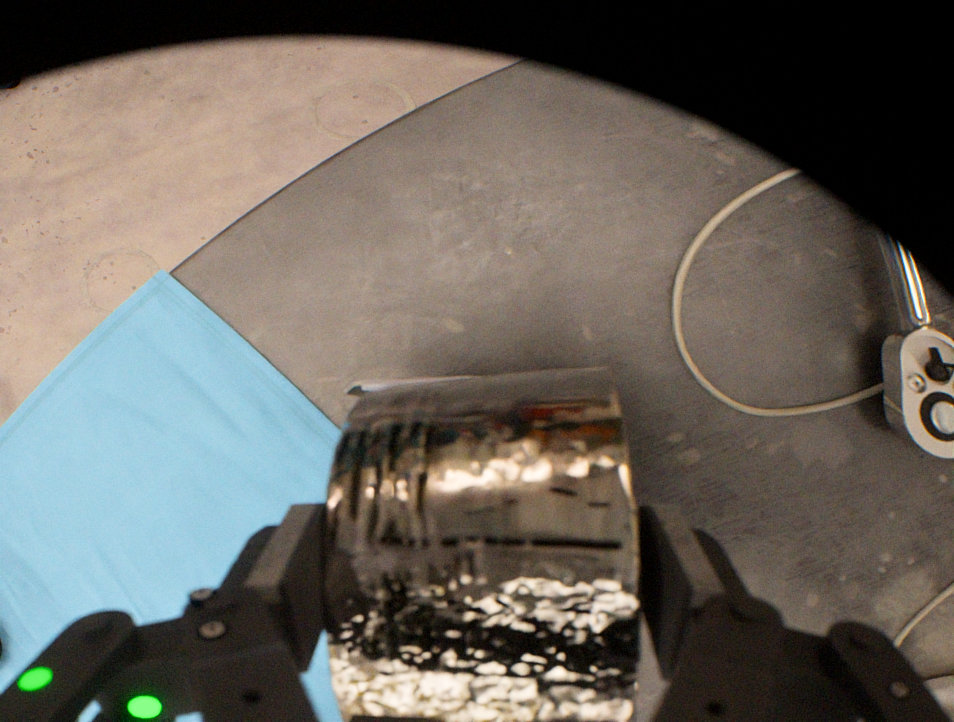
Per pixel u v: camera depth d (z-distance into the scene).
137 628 0.104
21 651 0.358
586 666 0.116
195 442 0.244
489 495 0.117
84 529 0.288
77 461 0.265
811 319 0.140
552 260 0.160
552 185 0.140
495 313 0.179
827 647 0.080
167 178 0.721
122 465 0.260
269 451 0.238
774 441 0.174
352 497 0.127
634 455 0.197
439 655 0.125
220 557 0.277
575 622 0.113
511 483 0.116
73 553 0.299
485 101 0.121
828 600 0.201
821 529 0.186
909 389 0.121
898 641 0.195
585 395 0.116
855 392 0.149
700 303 0.152
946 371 0.110
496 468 0.117
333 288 0.189
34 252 0.859
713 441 0.183
